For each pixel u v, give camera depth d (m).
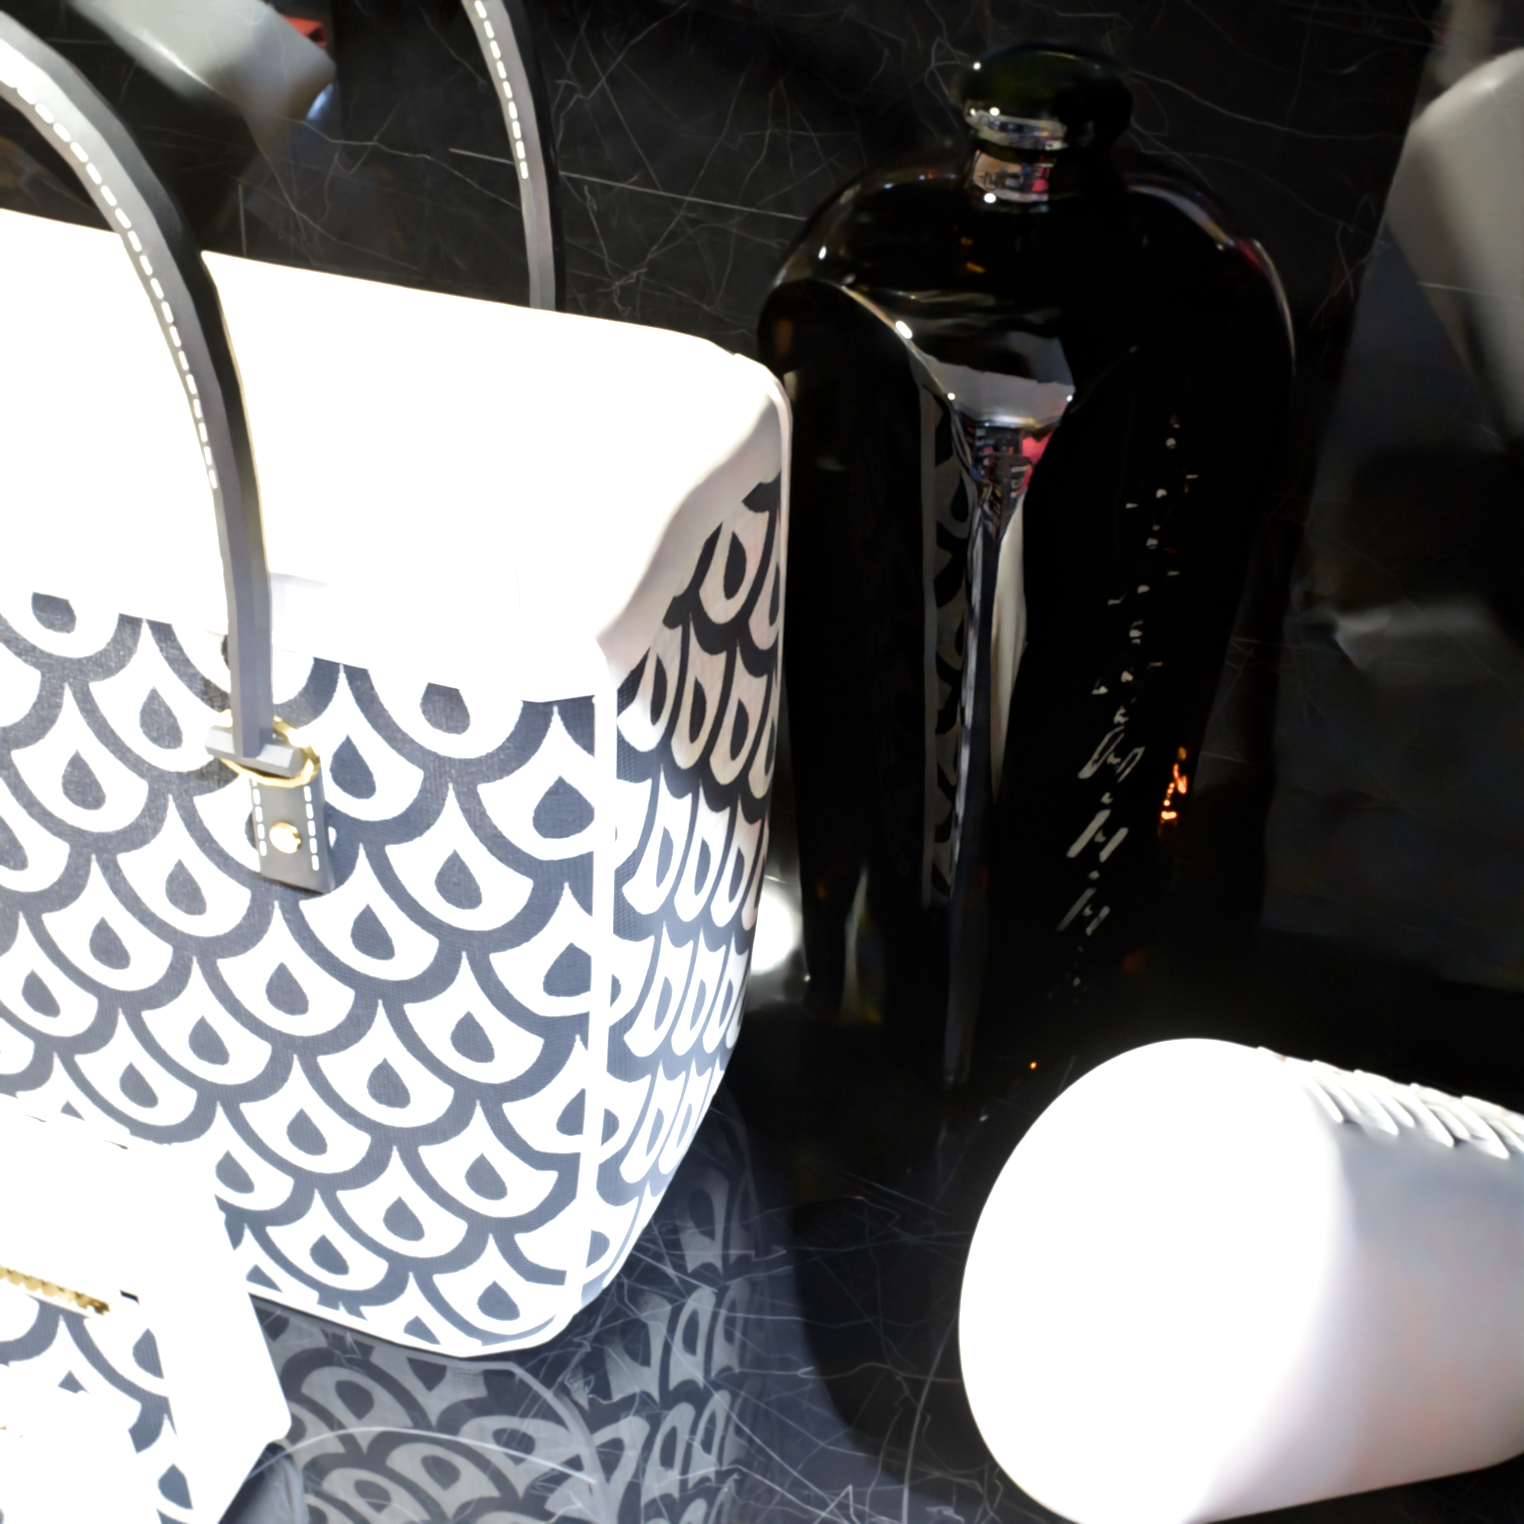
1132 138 0.597
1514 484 0.616
